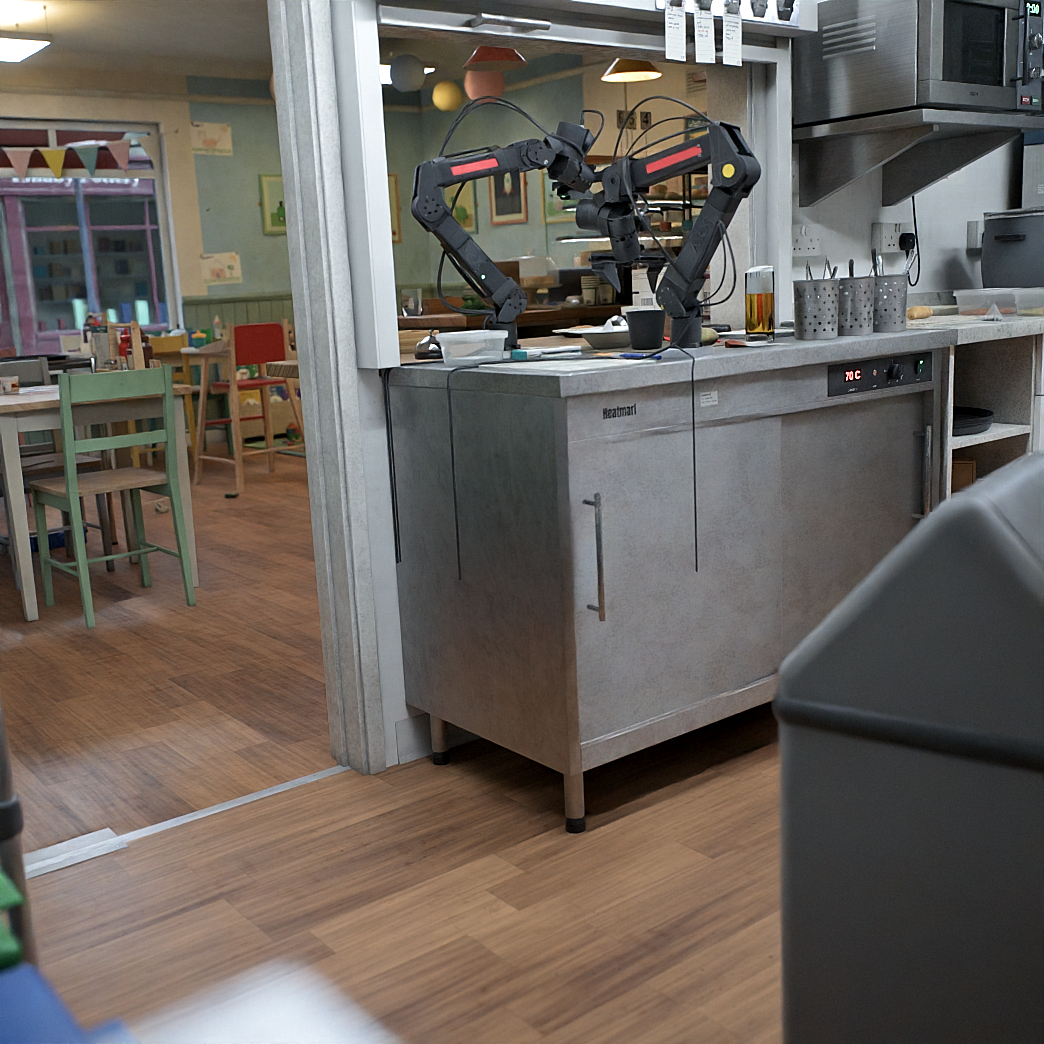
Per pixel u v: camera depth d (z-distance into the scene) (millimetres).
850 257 3517
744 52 3013
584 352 2677
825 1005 1311
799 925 1311
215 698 3249
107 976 1949
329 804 2551
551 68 8103
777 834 2317
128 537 4885
